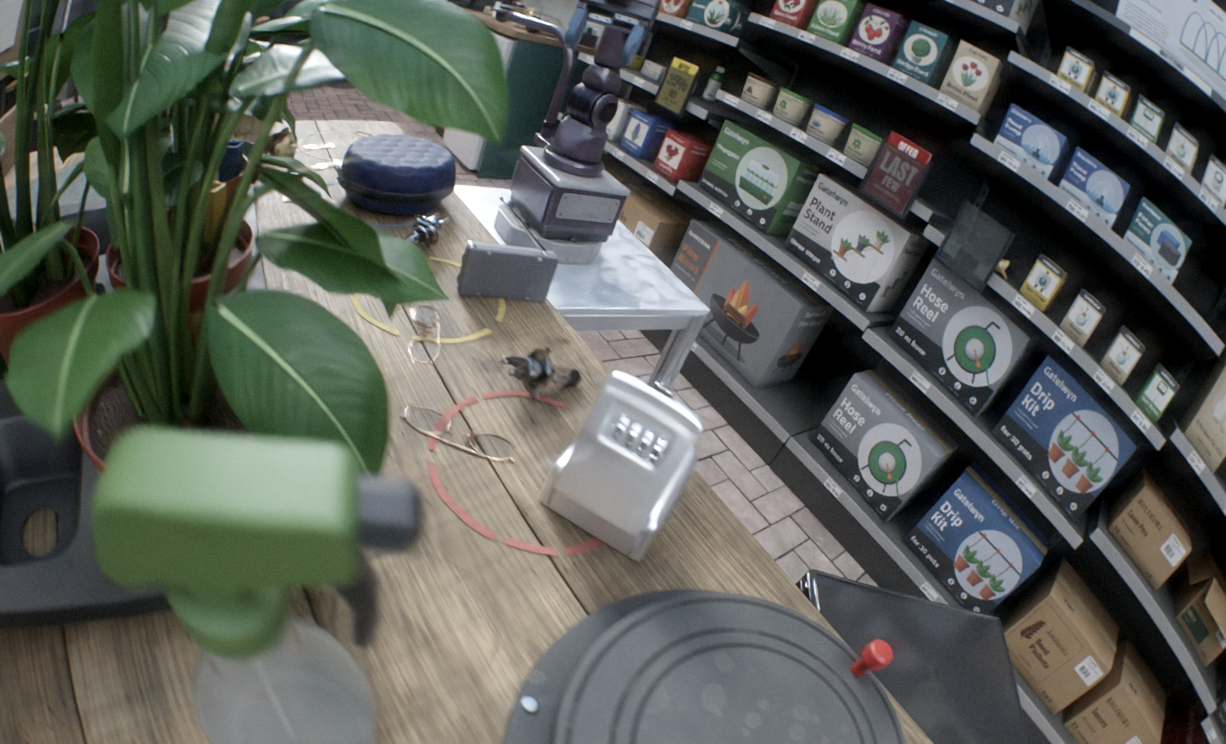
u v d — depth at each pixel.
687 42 2.503
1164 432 0.988
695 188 2.127
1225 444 0.759
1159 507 0.962
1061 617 1.168
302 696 0.149
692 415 0.370
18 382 0.078
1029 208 1.474
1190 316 0.825
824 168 2.087
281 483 0.101
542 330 0.636
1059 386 1.216
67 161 0.559
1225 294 0.885
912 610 0.998
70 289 0.259
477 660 0.319
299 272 0.219
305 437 0.202
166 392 0.229
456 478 0.431
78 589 0.178
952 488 1.467
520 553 0.397
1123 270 1.230
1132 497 1.056
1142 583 0.953
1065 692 1.111
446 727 0.275
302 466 0.107
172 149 0.437
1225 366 0.757
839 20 1.552
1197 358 0.943
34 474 0.238
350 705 0.174
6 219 0.203
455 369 0.532
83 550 0.196
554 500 0.433
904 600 1.016
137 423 0.236
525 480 0.455
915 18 1.616
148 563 0.092
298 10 0.386
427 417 0.470
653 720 0.288
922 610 1.006
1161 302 1.125
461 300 0.628
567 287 1.083
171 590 0.106
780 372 2.068
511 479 0.451
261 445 0.106
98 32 0.105
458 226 0.774
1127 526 1.049
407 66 0.189
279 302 0.200
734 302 2.049
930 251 1.804
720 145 2.049
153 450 0.093
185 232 0.328
